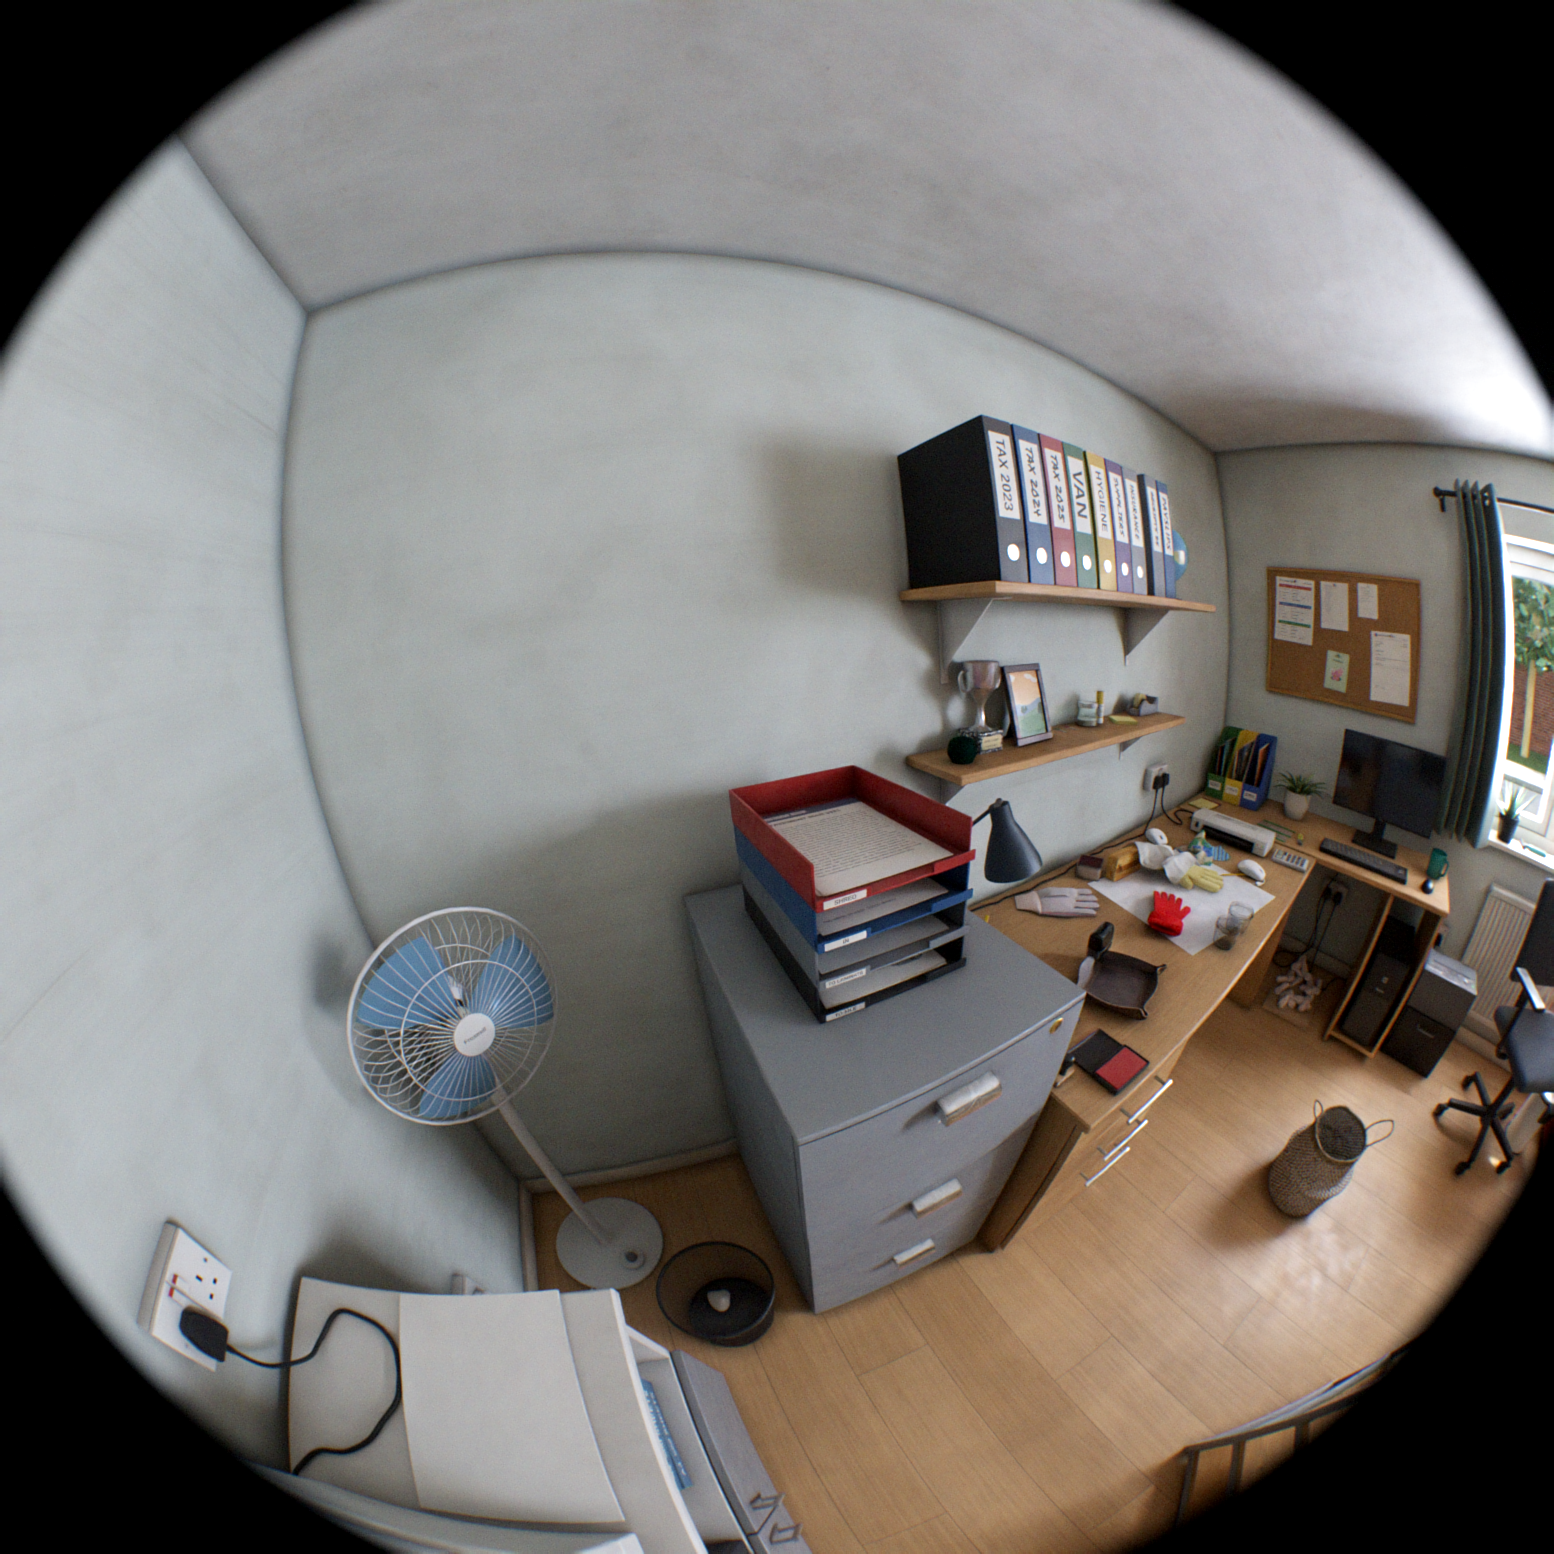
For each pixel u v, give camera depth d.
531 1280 0.758
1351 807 1.064
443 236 0.425
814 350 0.837
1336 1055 0.814
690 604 0.901
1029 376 1.020
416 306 0.538
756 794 0.897
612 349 0.716
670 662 0.915
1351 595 0.994
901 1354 0.580
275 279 0.276
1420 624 0.676
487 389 0.661
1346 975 1.090
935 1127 0.538
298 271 0.302
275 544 0.566
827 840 0.767
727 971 0.764
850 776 0.958
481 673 0.801
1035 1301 0.625
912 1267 0.773
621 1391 0.196
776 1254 0.928
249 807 0.500
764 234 0.639
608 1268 0.851
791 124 0.322
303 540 0.605
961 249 0.642
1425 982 0.534
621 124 0.285
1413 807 0.751
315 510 0.599
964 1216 0.738
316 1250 0.257
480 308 0.594
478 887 0.882
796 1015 0.652
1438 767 0.623
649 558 0.855
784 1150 0.531
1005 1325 0.586
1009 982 0.646
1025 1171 0.735
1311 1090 0.770
